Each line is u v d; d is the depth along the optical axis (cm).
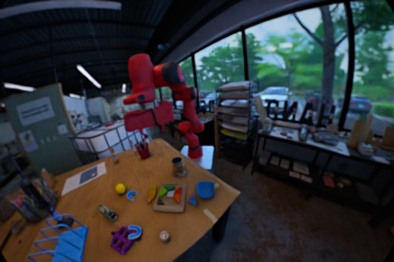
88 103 445.3
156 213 42.2
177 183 59.2
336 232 40.3
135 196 51.9
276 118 152.4
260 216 92.5
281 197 106.6
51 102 130.0
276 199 106.4
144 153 89.0
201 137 234.8
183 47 271.0
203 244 75.9
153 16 192.7
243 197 123.0
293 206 89.2
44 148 128.0
